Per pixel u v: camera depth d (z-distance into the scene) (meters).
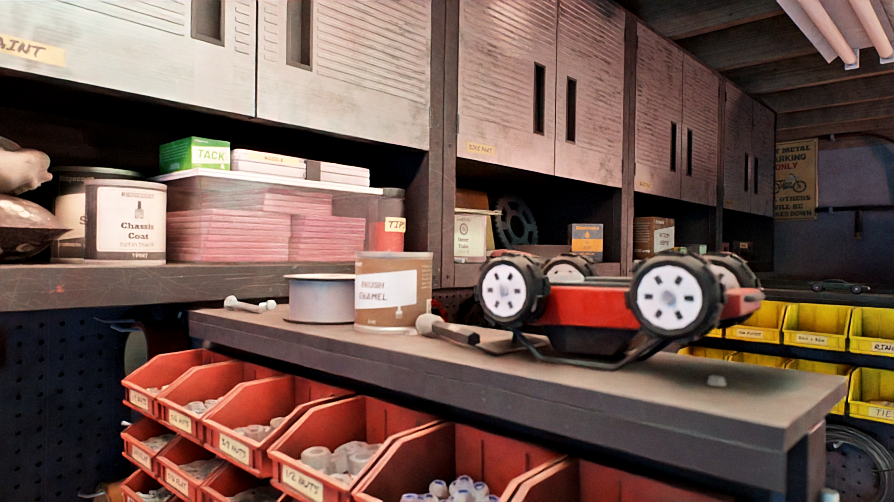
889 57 1.419
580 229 1.467
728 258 0.378
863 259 3.037
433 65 0.994
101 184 0.666
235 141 1.030
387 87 0.919
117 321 0.860
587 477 0.351
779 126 3.004
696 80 1.869
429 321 0.487
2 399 0.816
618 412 0.307
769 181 2.500
